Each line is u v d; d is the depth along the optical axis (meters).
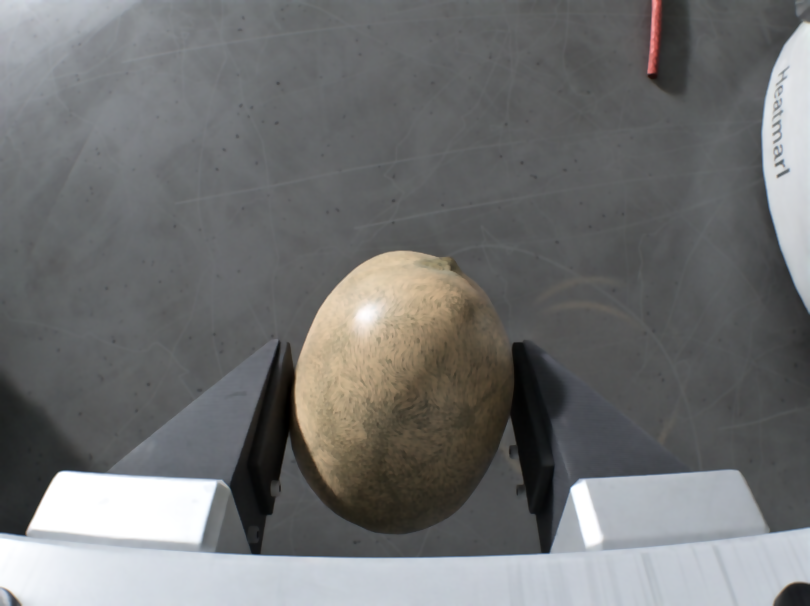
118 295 0.175
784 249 0.162
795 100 0.151
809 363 0.171
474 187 0.179
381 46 0.186
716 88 0.185
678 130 0.182
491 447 0.093
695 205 0.178
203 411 0.088
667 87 0.184
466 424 0.086
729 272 0.175
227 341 0.173
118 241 0.178
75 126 0.184
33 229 0.179
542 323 0.173
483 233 0.177
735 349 0.172
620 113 0.183
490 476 0.167
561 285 0.175
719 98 0.184
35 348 0.173
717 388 0.170
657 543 0.064
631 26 0.188
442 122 0.182
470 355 0.085
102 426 0.170
